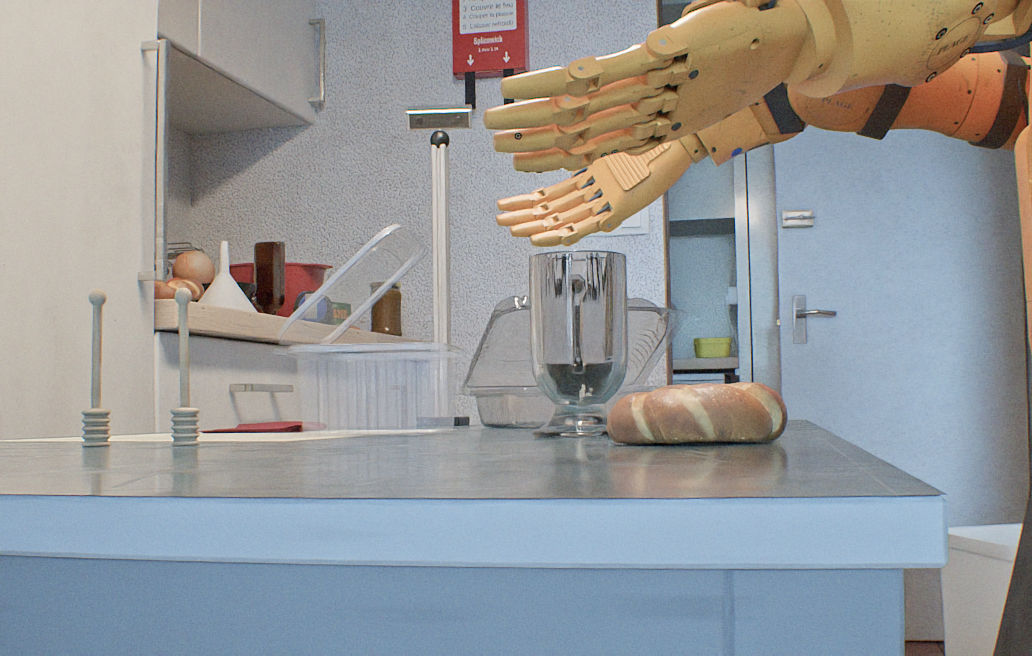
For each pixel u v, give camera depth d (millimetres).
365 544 328
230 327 1791
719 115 646
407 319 2814
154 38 1643
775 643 313
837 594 311
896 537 299
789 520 305
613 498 318
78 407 1444
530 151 608
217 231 2935
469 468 481
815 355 3810
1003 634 895
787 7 617
